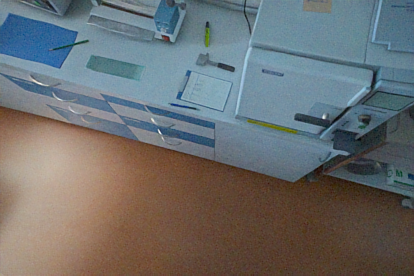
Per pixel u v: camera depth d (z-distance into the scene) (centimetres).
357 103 73.6
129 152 188.9
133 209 174.7
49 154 187.8
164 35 113.8
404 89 64.4
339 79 66.3
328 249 167.8
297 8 72.9
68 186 179.9
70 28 119.1
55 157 187.0
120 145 190.8
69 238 168.5
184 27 121.0
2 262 165.2
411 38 67.6
